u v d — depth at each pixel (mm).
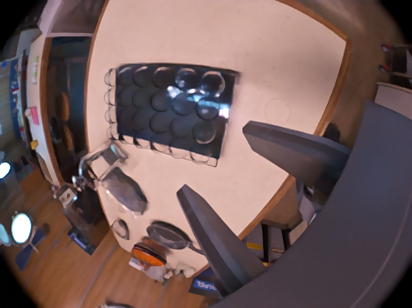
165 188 481
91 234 847
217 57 273
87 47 953
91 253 848
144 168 461
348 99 748
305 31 192
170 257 810
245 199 430
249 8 199
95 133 450
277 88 276
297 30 198
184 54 282
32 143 669
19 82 515
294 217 1387
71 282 478
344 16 386
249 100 304
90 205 975
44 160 837
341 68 203
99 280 676
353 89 692
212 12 220
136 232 735
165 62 298
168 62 297
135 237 786
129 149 440
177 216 541
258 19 209
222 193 436
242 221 479
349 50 169
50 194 1037
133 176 494
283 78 263
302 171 58
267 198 412
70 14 200
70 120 1495
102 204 698
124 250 1061
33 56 319
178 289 912
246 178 395
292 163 61
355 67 596
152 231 632
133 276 875
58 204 1026
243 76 282
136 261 956
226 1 199
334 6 374
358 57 537
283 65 249
